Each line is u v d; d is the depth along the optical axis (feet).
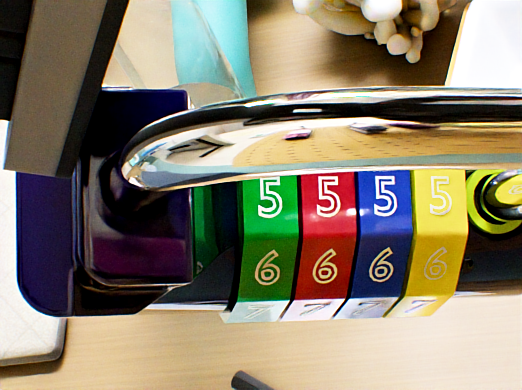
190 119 0.276
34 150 0.326
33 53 0.277
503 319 1.350
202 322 1.485
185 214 0.366
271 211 0.419
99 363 1.501
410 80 1.599
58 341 1.510
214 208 0.404
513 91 0.269
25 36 0.295
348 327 1.411
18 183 0.394
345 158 0.260
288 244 0.422
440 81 1.581
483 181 0.472
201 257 0.381
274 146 0.262
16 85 0.316
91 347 1.519
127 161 0.300
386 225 0.429
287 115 0.261
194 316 1.494
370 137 0.257
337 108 0.259
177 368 1.457
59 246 0.384
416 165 0.264
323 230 0.423
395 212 0.431
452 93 0.264
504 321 1.348
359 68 1.642
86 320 1.547
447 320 1.372
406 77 1.605
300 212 0.425
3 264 1.600
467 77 1.372
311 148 0.260
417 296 0.449
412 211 0.437
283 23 1.743
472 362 1.332
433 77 1.589
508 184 0.415
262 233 0.418
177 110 0.369
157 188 0.295
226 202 0.417
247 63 1.565
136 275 0.360
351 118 0.257
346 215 0.426
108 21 0.264
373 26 1.629
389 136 0.257
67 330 1.548
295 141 0.260
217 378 1.430
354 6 1.611
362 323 1.408
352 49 1.667
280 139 0.261
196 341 1.471
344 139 0.258
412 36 1.613
